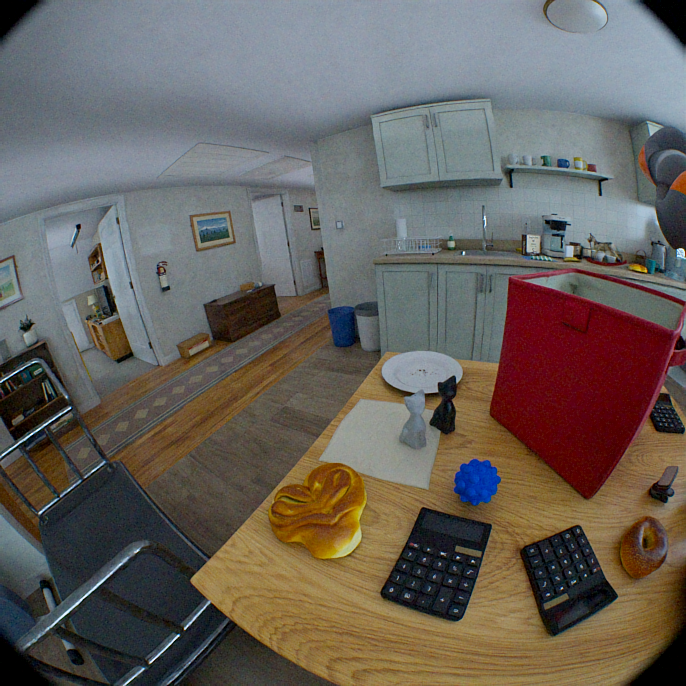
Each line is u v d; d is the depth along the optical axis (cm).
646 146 24.4
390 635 16.1
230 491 115.9
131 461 132.3
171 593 44.1
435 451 41.8
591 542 17.4
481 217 180.7
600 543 16.4
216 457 139.5
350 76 106.4
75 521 57.4
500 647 10.9
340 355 249.8
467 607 17.2
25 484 85.6
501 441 40.3
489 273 145.5
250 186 362.0
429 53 79.3
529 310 33.3
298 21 54.6
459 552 23.7
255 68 85.0
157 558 54.7
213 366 259.5
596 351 22.9
